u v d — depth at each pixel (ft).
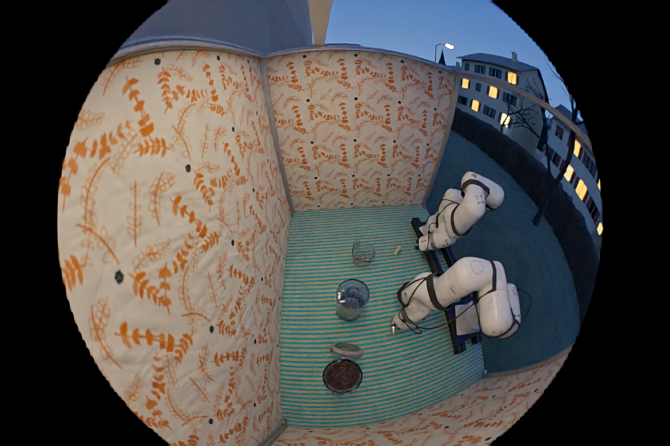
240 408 0.530
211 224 0.850
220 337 0.715
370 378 1.337
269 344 1.381
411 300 1.405
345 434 0.716
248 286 1.237
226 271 0.958
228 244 1.027
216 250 0.879
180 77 0.377
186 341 0.448
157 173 0.427
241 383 0.703
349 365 1.067
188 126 0.572
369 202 3.165
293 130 2.098
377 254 2.518
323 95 1.763
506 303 0.583
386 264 2.389
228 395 0.516
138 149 0.295
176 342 0.385
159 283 0.407
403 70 1.453
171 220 0.528
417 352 1.475
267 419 0.714
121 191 0.244
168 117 0.414
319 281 2.264
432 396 0.987
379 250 2.565
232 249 1.073
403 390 1.155
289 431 0.748
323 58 1.383
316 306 2.019
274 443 0.458
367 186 2.888
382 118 2.007
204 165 0.768
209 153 0.803
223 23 0.610
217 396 0.430
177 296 0.495
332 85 1.666
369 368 1.429
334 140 2.254
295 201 3.051
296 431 0.767
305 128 2.093
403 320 1.460
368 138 2.240
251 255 1.378
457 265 0.913
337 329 1.801
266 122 1.800
